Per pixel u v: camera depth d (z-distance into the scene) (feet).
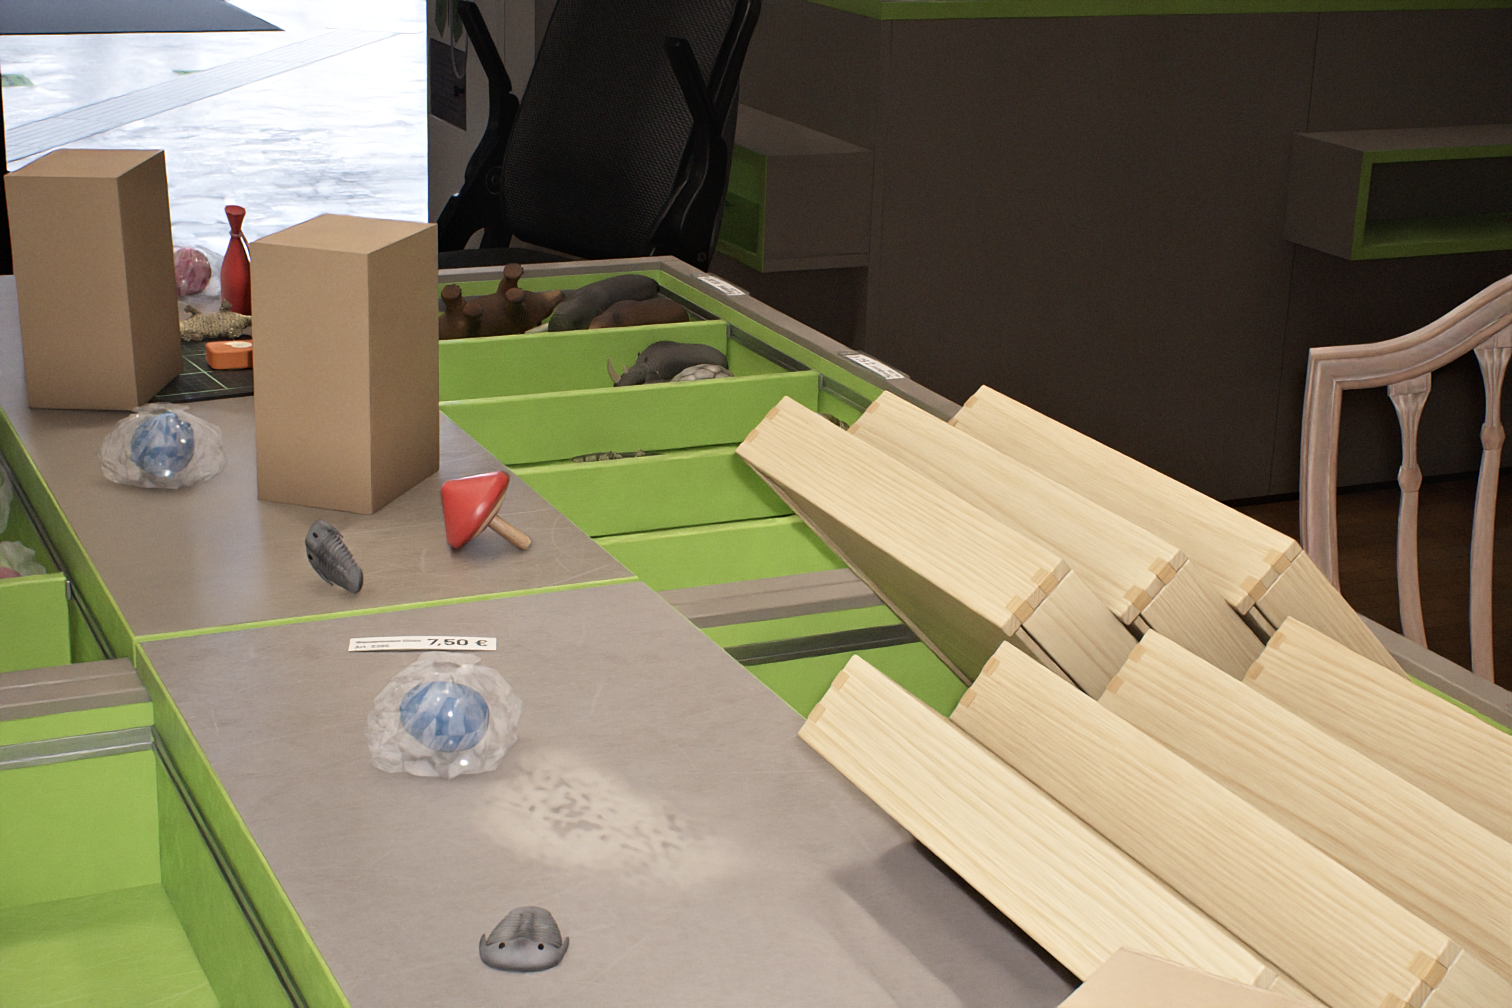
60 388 5.340
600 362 6.787
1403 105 14.616
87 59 32.157
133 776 4.044
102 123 27.245
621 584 4.402
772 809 3.505
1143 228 14.063
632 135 12.577
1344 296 14.853
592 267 7.279
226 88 30.130
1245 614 3.662
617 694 3.901
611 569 4.479
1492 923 2.772
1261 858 2.829
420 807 3.469
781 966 3.060
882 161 13.192
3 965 3.833
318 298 4.629
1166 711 3.341
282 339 4.677
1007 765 3.168
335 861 3.296
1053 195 13.731
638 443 6.236
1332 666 3.413
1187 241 14.225
